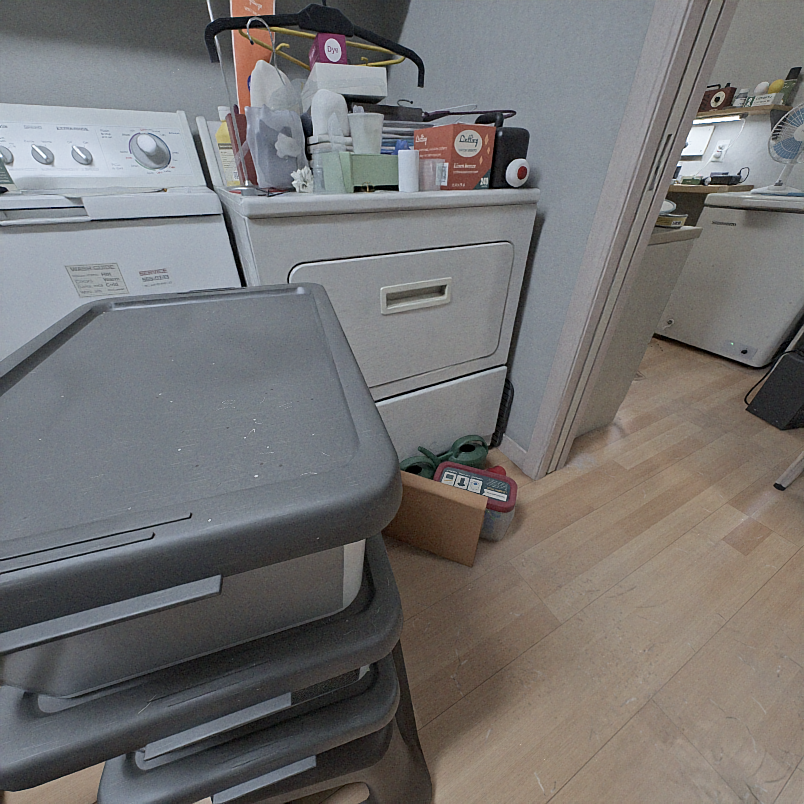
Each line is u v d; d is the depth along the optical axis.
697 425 1.543
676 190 2.144
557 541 1.063
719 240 1.903
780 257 1.717
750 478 1.278
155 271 0.852
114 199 0.749
